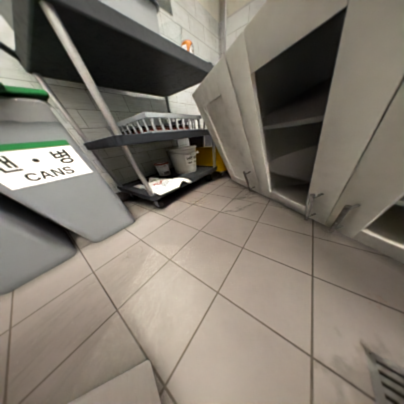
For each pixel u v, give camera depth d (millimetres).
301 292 310
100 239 558
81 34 327
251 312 287
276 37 231
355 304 279
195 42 944
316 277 336
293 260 386
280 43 232
